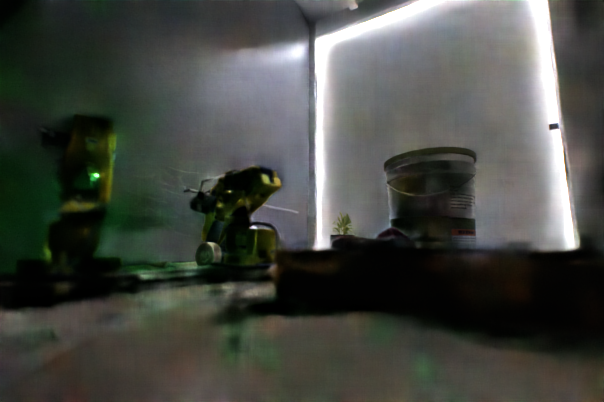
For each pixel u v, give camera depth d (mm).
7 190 562
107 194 442
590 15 1223
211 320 239
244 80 1274
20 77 589
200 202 570
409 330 215
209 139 1060
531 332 213
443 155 816
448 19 1580
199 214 996
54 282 302
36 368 147
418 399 120
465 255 247
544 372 147
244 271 477
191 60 1004
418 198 833
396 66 1694
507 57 1414
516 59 1394
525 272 225
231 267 493
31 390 125
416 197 837
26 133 593
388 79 1708
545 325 217
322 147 1874
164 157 884
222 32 1160
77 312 263
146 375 140
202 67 1050
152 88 861
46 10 636
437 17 1611
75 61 681
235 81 1217
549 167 1276
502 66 1420
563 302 213
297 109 1733
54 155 633
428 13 1640
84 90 695
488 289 236
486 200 1379
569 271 213
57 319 240
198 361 157
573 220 1178
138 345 181
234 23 1234
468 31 1520
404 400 120
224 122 1139
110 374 141
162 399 119
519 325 226
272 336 200
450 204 803
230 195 654
